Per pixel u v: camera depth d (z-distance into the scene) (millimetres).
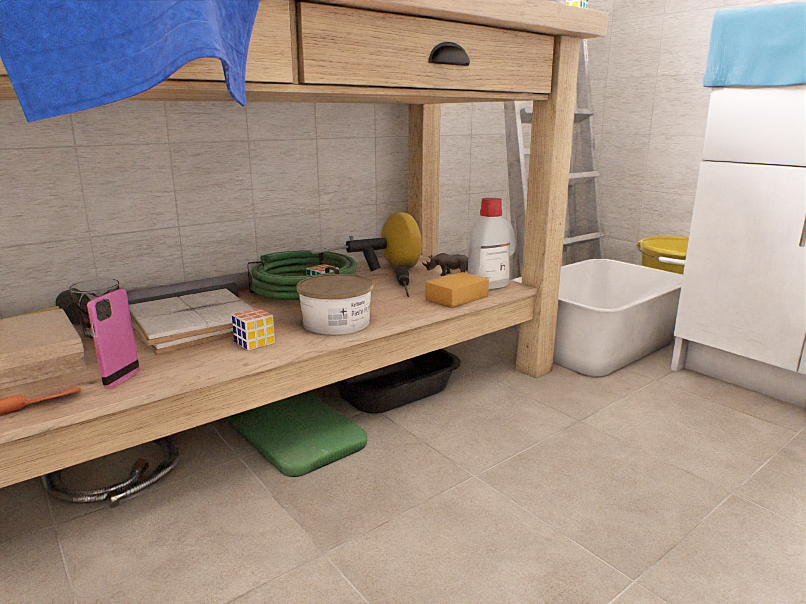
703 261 1378
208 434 1215
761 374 1374
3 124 1117
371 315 1214
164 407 896
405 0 909
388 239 1531
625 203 2145
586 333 1443
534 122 1322
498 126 1972
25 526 932
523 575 834
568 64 1257
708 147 1318
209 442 1184
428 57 1032
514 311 1387
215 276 1471
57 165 1192
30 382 903
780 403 1335
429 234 1752
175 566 851
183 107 1321
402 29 983
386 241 1533
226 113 1386
